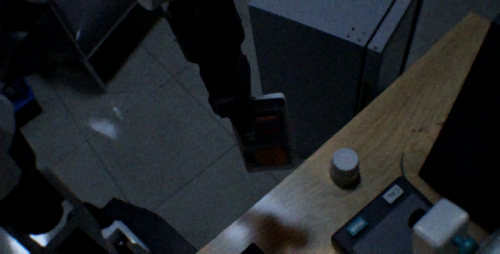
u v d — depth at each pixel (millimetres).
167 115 2141
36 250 887
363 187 827
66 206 1922
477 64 521
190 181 1906
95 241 961
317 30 1161
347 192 827
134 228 1629
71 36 1901
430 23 2244
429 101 917
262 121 590
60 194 914
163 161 1987
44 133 2199
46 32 684
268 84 1565
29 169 768
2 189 719
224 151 1970
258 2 1254
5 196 733
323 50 1215
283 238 793
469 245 526
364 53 1135
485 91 537
